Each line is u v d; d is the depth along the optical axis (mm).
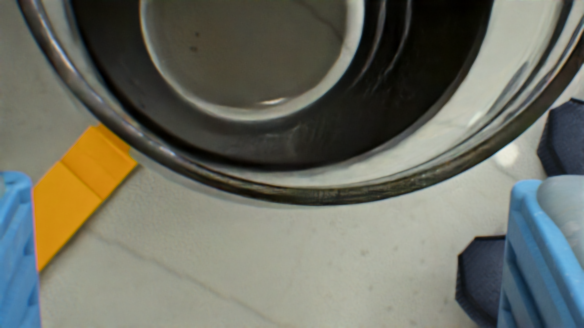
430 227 329
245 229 319
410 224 328
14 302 102
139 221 314
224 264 318
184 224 316
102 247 312
